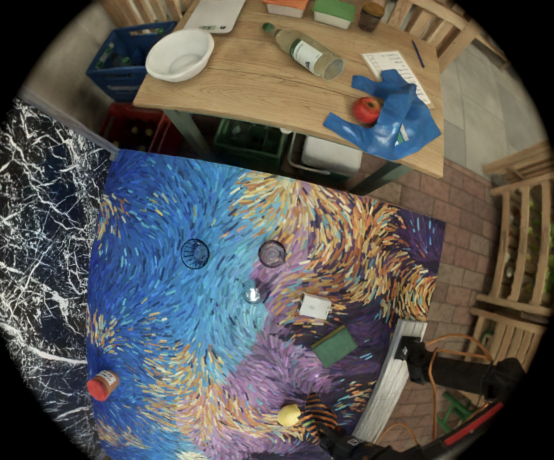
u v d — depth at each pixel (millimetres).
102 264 659
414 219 667
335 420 481
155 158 674
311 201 668
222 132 1163
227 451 629
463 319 1393
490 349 1046
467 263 1412
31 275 398
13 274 333
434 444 233
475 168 1445
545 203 825
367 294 657
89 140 539
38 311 421
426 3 477
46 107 326
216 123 1452
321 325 653
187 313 654
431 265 660
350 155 1098
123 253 661
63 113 387
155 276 658
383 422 607
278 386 644
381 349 649
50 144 395
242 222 666
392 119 570
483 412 225
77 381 567
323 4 590
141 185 671
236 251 662
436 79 646
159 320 652
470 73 1493
